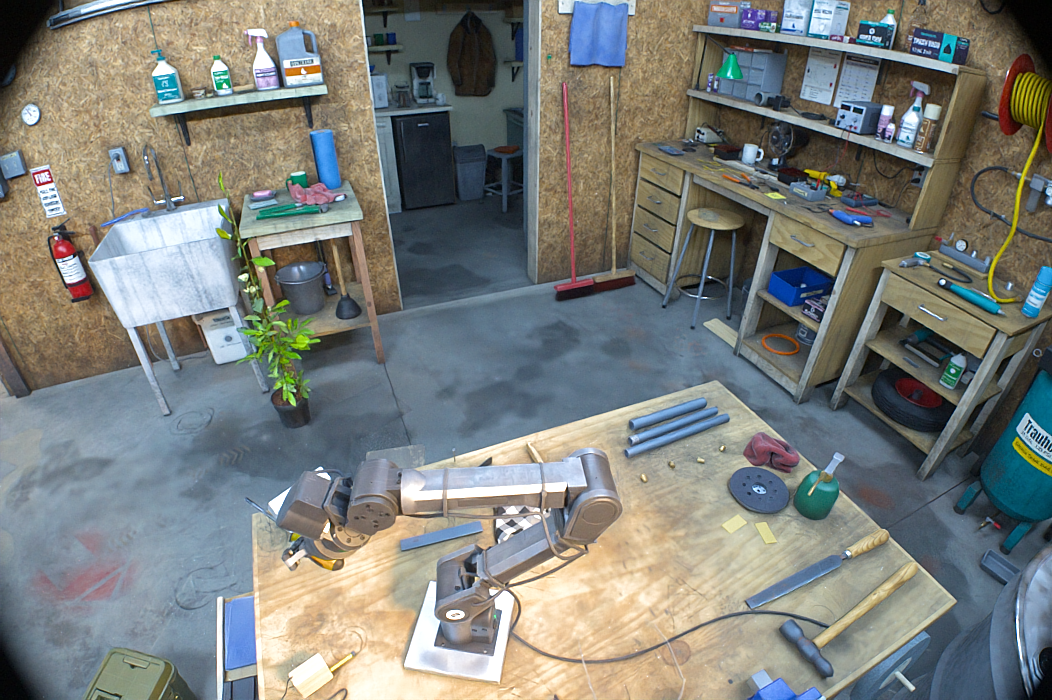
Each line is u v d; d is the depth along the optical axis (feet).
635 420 4.100
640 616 2.883
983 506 6.618
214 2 6.813
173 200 7.877
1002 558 5.803
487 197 16.951
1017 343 5.990
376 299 10.527
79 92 6.637
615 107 10.277
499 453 3.917
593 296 11.460
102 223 7.752
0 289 7.474
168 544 6.148
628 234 12.141
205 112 7.575
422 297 11.379
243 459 7.387
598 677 2.607
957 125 6.241
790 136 8.822
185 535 6.274
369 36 13.785
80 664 4.783
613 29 9.081
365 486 1.992
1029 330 5.971
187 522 6.440
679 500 3.562
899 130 7.194
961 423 6.434
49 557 5.829
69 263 7.489
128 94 6.972
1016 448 5.659
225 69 7.173
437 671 2.585
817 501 3.309
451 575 2.495
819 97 8.633
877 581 3.007
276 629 2.776
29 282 7.663
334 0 7.453
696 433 4.107
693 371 9.208
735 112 10.572
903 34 6.934
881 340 7.575
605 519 2.105
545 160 10.329
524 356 9.558
